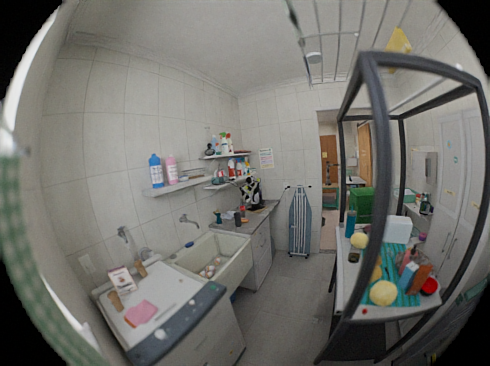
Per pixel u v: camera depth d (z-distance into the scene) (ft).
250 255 4.183
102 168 2.145
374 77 0.803
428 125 2.489
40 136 0.798
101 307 1.170
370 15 1.331
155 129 3.304
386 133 0.866
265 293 4.861
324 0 1.394
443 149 1.419
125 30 1.486
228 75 5.042
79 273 1.328
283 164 6.815
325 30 2.434
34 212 0.476
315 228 6.680
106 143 2.193
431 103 1.146
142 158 3.022
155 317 1.284
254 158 7.381
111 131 2.267
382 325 1.707
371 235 1.069
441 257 1.174
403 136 2.578
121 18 1.091
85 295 1.137
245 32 2.735
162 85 3.311
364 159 10.397
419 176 3.035
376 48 2.517
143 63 2.616
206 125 5.099
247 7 1.851
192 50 3.150
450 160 1.221
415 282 0.964
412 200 3.550
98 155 2.050
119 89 2.242
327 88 5.244
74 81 1.196
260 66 4.585
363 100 4.678
